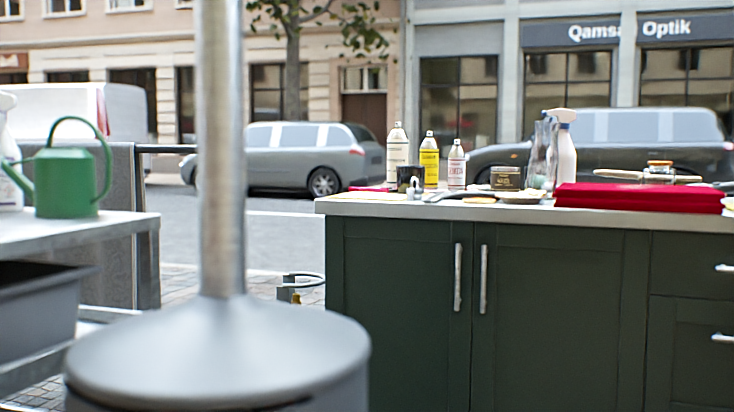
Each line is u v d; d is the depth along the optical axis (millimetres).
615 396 1495
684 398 1446
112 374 768
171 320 873
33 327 1104
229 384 743
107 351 826
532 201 1554
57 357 1083
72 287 1179
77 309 1201
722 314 1399
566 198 1474
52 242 1042
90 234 1121
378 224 1643
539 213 1488
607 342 1490
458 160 1938
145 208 2493
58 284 1146
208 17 855
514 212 1507
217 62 860
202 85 868
